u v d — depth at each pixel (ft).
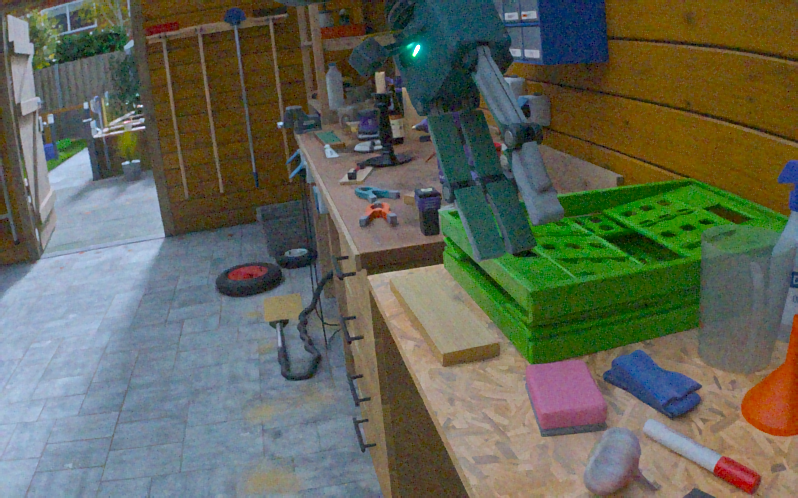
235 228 16.670
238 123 16.033
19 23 16.056
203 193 16.451
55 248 17.028
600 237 3.056
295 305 11.505
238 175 16.490
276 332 10.356
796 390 1.763
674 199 3.379
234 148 16.218
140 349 10.411
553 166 5.700
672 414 1.936
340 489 6.718
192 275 13.593
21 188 15.489
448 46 1.762
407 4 1.879
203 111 15.777
